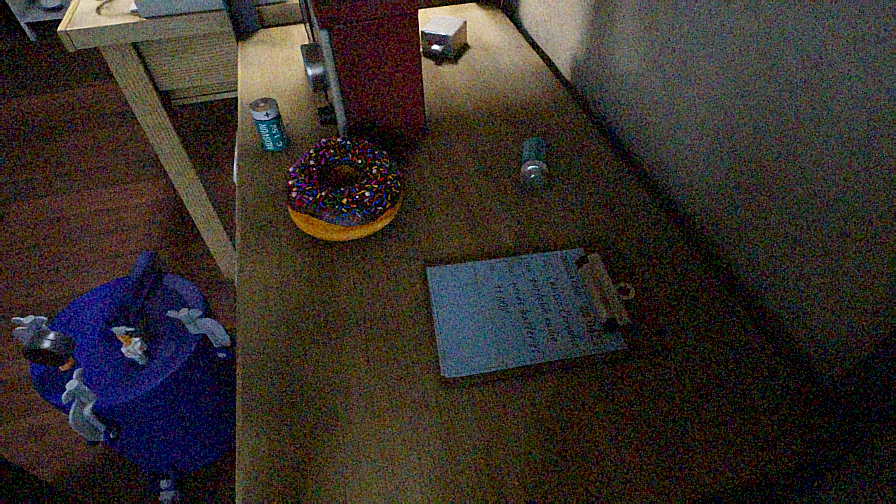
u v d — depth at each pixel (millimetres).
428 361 365
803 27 320
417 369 360
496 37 699
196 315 939
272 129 508
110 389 890
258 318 390
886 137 286
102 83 2321
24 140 2031
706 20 399
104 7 718
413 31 446
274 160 519
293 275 418
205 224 975
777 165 362
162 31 705
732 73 385
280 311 394
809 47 319
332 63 442
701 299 401
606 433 329
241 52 671
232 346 1045
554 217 463
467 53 669
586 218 462
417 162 516
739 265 421
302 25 724
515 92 605
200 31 718
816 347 363
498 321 383
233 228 1701
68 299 1505
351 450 322
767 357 367
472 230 452
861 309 323
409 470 314
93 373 900
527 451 322
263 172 506
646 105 499
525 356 363
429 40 654
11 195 1813
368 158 447
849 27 293
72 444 1218
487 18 739
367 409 341
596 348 367
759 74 361
